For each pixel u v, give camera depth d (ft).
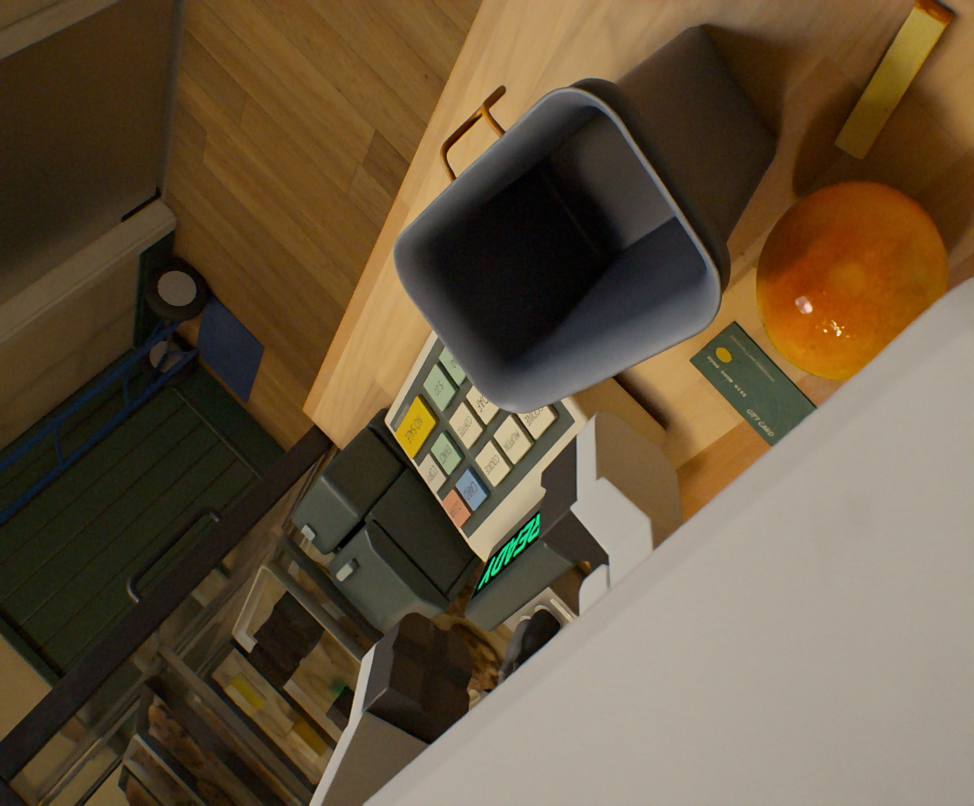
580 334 1.772
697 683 0.241
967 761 0.166
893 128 1.542
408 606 2.923
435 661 0.553
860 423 0.234
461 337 1.878
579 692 0.287
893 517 0.209
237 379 10.714
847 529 0.220
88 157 7.740
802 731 0.203
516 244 1.969
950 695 0.175
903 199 1.465
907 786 0.175
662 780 0.235
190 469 10.605
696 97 1.538
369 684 0.541
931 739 0.175
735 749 0.218
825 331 1.466
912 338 0.235
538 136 1.461
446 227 1.781
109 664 2.862
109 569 9.804
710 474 2.314
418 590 2.852
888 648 0.193
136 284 9.790
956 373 0.212
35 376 9.290
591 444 0.438
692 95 1.530
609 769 0.255
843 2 1.474
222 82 7.602
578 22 1.786
